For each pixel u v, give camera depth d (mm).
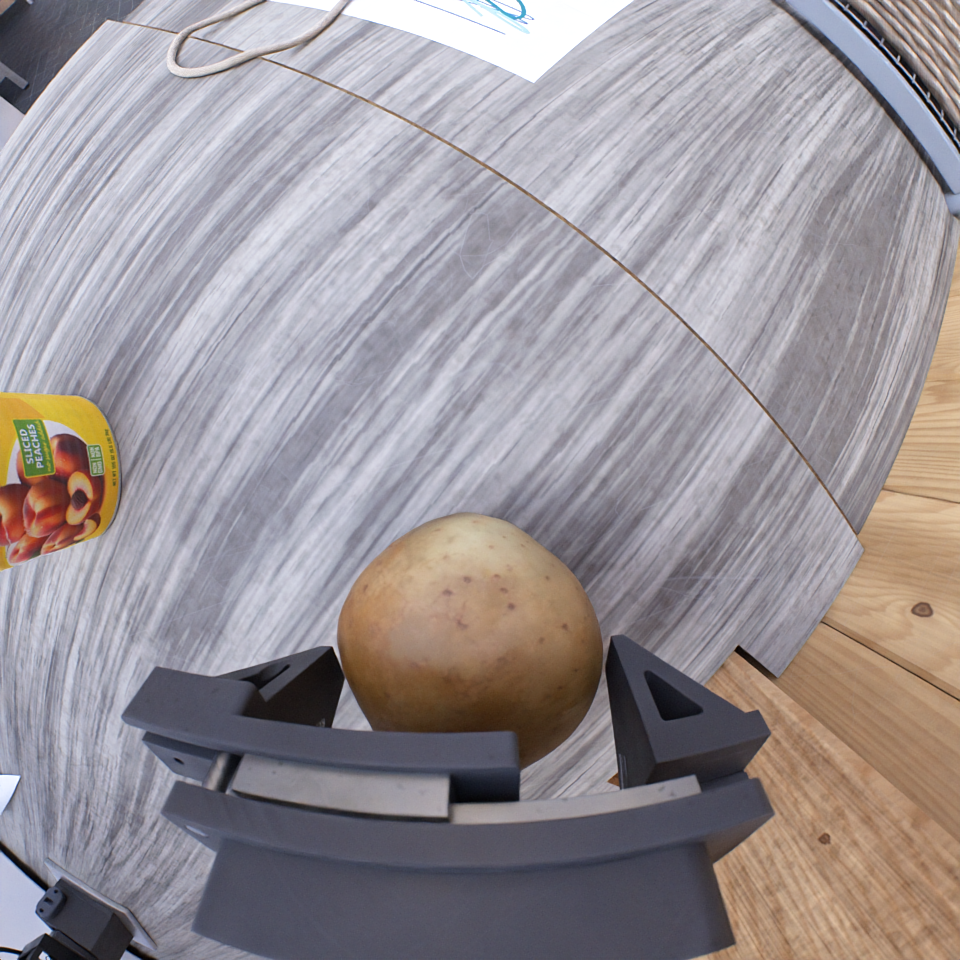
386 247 143
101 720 161
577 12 137
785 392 170
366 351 148
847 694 136
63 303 132
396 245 143
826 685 150
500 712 93
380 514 155
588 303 150
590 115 148
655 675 98
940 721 84
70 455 114
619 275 149
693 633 170
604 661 169
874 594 154
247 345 144
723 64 144
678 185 155
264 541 154
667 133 151
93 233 129
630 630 168
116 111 118
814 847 76
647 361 154
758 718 77
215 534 152
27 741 161
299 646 160
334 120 133
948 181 144
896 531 160
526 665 93
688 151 152
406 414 151
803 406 171
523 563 104
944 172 141
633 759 88
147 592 153
